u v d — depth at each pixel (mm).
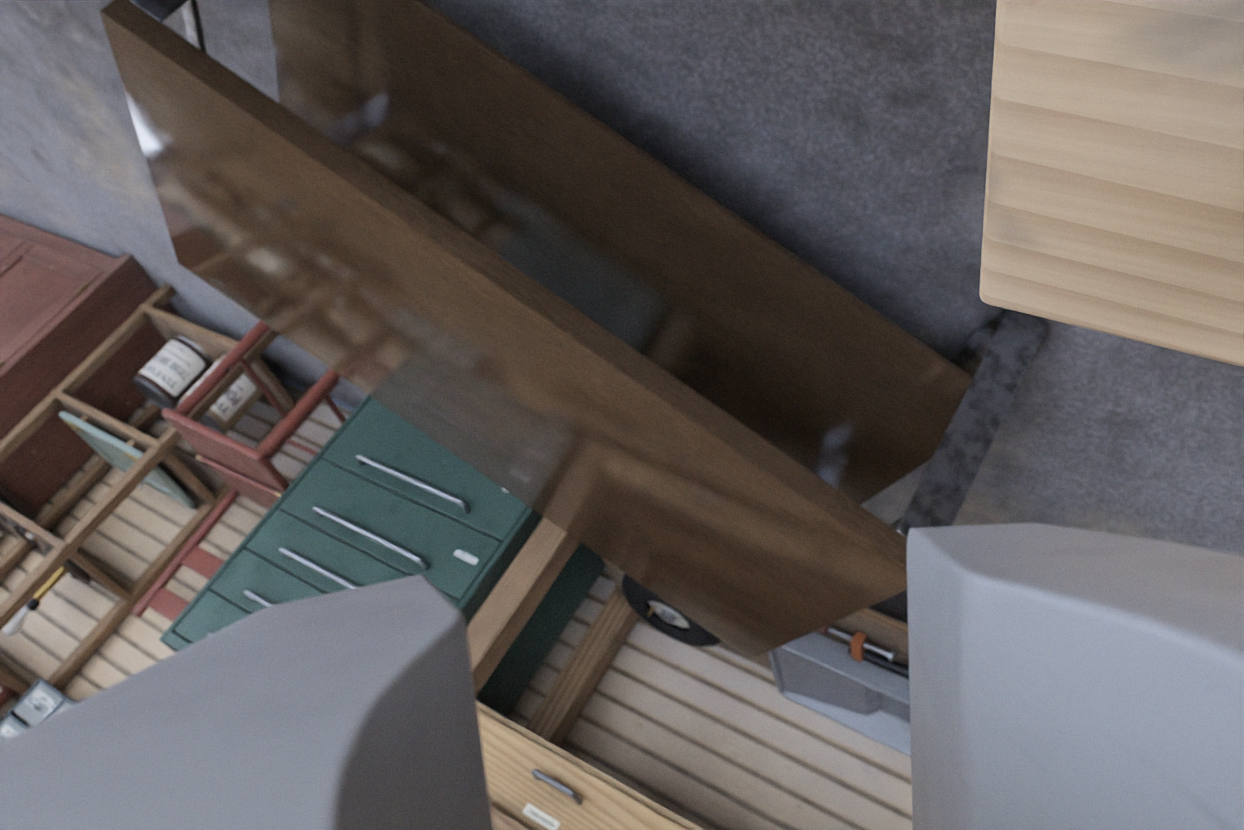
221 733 51
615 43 1447
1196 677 51
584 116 1348
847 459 1642
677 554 1566
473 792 69
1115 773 58
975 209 1330
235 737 50
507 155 1504
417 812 57
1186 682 52
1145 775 56
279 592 2312
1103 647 58
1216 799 51
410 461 2463
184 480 3046
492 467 1710
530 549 2106
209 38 2030
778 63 1320
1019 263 233
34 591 2704
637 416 1286
